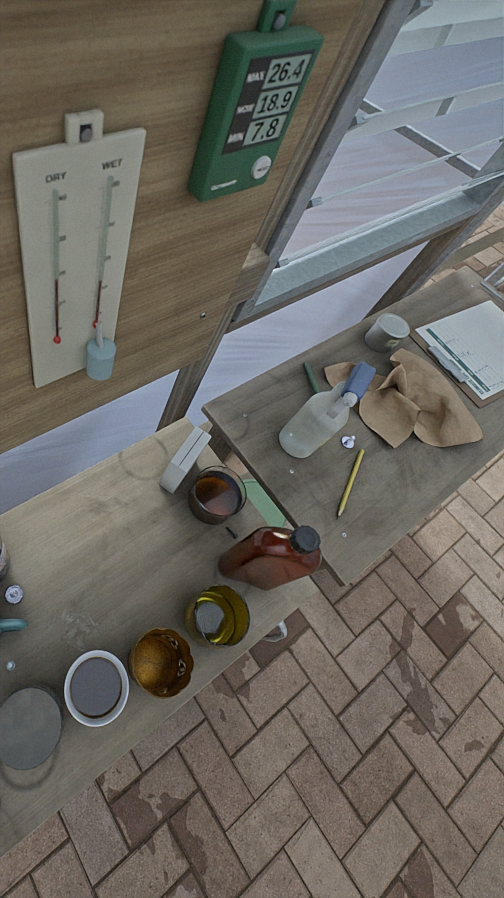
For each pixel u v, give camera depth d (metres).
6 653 0.607
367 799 1.229
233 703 1.301
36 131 0.262
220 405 0.869
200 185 0.356
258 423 0.859
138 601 0.665
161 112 0.300
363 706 1.344
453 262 2.596
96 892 1.063
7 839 0.513
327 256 0.864
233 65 0.286
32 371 0.457
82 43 0.239
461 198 1.049
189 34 0.268
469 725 1.358
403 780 1.264
